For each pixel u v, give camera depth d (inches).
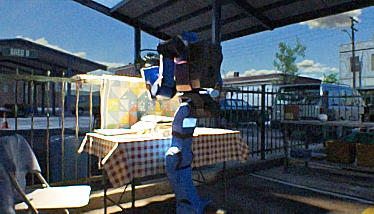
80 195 59.91
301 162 183.86
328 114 151.45
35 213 50.37
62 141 92.90
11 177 49.28
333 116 155.94
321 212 94.87
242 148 98.74
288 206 101.77
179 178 71.32
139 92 103.83
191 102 69.32
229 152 94.76
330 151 139.38
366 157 125.34
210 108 64.48
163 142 77.06
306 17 362.22
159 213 75.95
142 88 104.27
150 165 73.88
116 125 97.14
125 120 100.14
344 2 321.66
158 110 107.41
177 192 71.75
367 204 101.61
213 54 66.79
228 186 127.46
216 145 90.67
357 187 123.68
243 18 396.60
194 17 435.93
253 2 363.13
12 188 51.27
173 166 70.48
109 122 95.60
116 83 97.25
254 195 114.84
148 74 67.91
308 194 115.61
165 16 450.53
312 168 165.61
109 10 456.58
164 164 76.41
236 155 95.07
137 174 71.45
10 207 46.52
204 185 128.61
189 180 72.55
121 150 68.59
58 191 62.13
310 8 350.87
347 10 320.44
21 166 60.56
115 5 440.46
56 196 58.60
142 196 109.47
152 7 426.84
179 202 70.13
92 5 437.84
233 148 95.58
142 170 71.95
